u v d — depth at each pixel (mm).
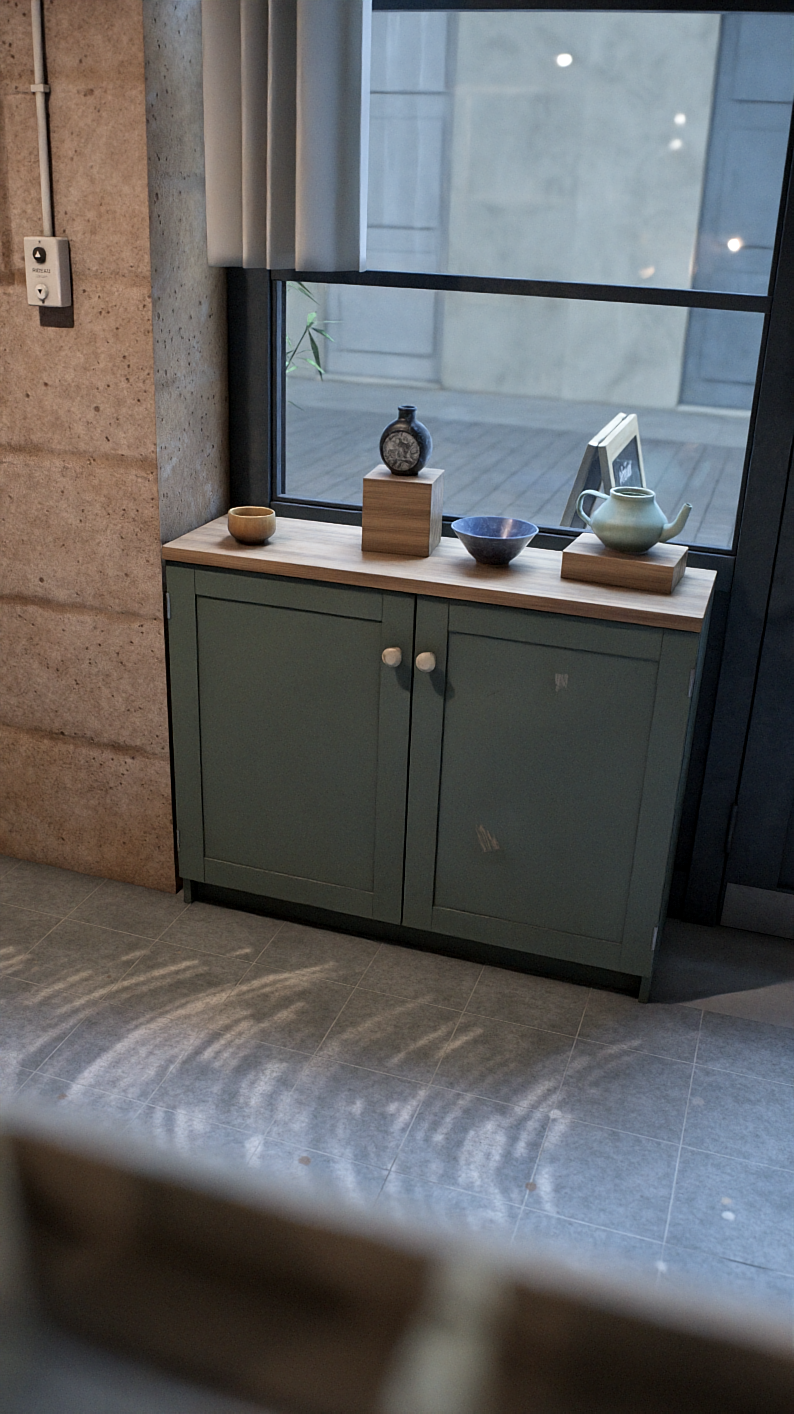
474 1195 1837
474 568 2173
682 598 2056
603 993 2331
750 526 2225
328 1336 319
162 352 2177
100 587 2370
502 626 2089
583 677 2082
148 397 2185
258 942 2445
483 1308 243
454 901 2337
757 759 2389
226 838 2455
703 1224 1797
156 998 2260
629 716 2082
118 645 2407
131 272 2106
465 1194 1838
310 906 2507
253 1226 325
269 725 2320
